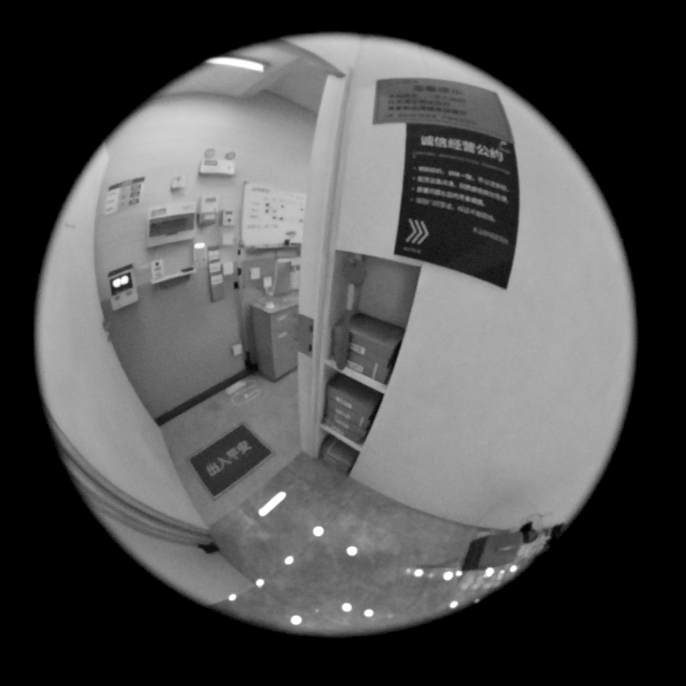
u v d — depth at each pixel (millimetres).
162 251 765
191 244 923
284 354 1720
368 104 256
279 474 995
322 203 477
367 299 779
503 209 237
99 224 265
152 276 766
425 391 522
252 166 968
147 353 864
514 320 313
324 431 1050
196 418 1213
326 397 880
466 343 409
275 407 1509
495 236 278
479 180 239
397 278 673
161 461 615
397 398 592
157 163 398
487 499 453
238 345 1554
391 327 695
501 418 385
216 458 972
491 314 348
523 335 305
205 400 1404
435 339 458
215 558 290
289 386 1758
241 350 1596
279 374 1754
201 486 746
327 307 631
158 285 824
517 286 286
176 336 1051
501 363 360
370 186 401
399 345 630
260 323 1542
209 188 821
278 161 1104
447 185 292
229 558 365
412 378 536
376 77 159
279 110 741
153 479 386
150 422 805
